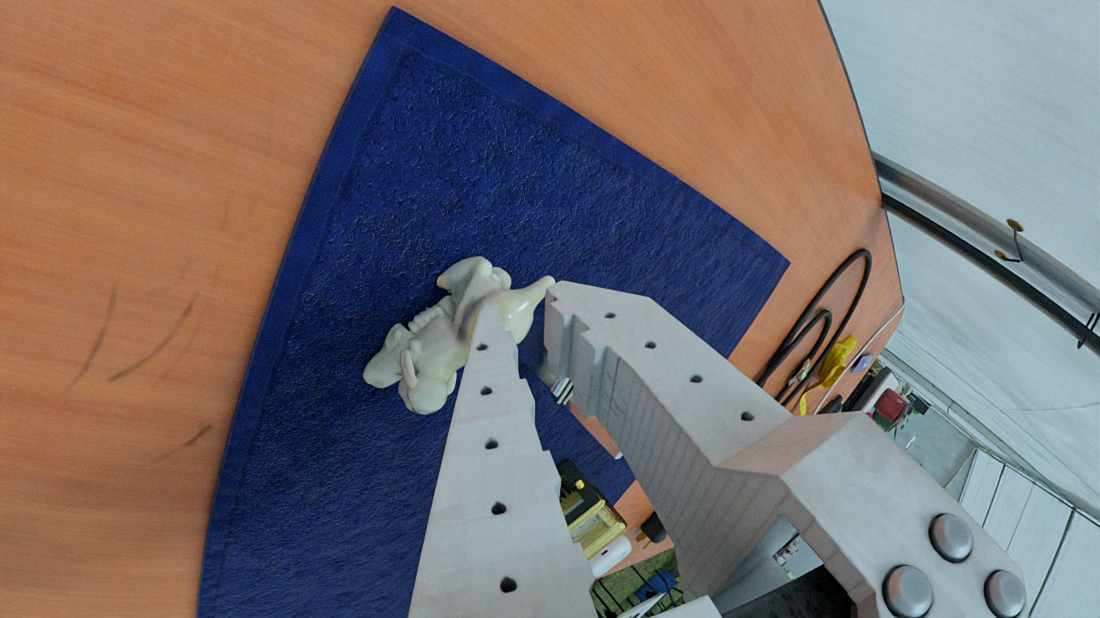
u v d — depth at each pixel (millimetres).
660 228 254
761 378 496
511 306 162
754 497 54
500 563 51
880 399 1726
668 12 184
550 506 58
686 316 323
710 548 65
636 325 86
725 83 228
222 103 115
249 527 199
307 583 250
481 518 56
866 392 1508
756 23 216
